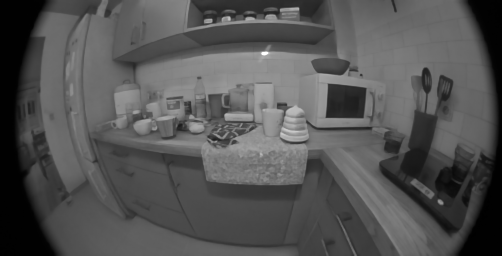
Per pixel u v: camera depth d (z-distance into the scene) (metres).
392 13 0.377
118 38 0.591
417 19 0.217
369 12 0.576
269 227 0.593
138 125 0.492
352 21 0.800
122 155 0.538
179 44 0.781
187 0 0.548
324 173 0.461
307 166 0.487
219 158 0.438
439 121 0.226
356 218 0.224
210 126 0.698
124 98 0.684
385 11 0.425
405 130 0.460
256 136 0.545
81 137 0.444
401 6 0.282
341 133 0.562
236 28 0.649
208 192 0.542
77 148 0.494
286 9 0.607
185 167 0.515
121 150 0.530
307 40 0.807
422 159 0.197
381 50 0.587
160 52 0.856
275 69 0.948
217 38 0.784
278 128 0.526
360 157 0.341
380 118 0.549
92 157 0.498
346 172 0.283
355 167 0.296
